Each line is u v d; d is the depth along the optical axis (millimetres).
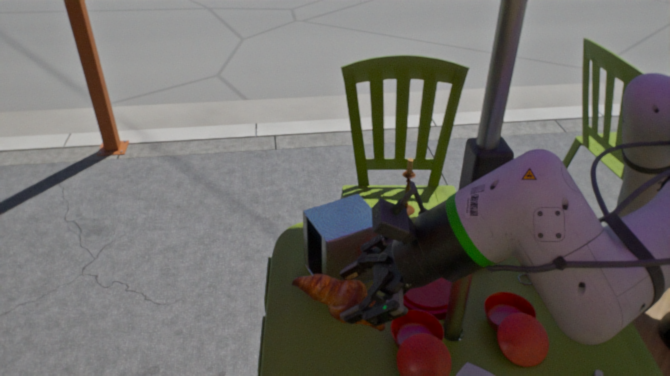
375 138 1811
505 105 746
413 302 1045
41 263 2186
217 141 2964
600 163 2815
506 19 677
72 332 1908
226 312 1987
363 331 1022
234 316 1972
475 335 1016
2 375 1765
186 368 1792
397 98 1765
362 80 1729
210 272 2152
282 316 1051
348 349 988
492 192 656
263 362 965
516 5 664
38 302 2019
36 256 2219
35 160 2797
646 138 957
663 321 1249
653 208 704
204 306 2010
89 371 1780
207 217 2432
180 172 2719
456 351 987
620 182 2678
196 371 1783
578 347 996
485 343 1002
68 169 2732
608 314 611
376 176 2703
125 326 1931
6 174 2693
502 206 645
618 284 615
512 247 661
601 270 615
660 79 924
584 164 2806
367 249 833
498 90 728
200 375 1771
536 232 630
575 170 2761
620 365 965
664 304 1323
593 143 2111
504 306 1064
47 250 2248
